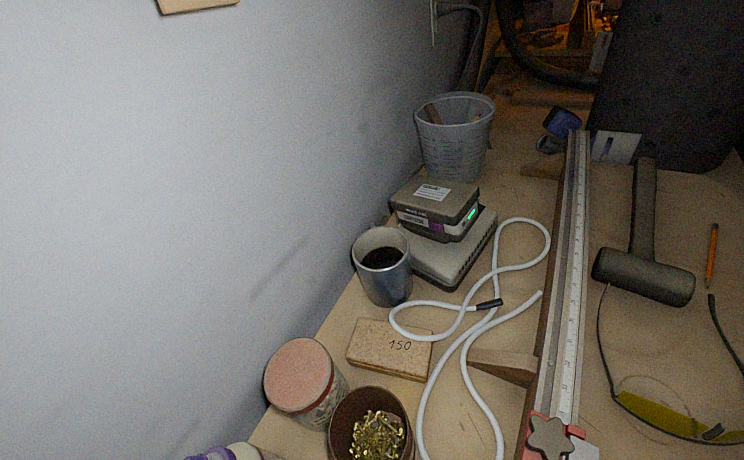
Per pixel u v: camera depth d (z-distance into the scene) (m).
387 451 0.293
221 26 0.262
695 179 0.499
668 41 0.507
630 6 0.555
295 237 0.420
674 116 0.560
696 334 0.330
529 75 1.140
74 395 0.218
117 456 0.256
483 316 0.410
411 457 0.278
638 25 0.544
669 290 0.339
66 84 0.180
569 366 0.282
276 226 0.382
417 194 0.446
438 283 0.445
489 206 0.561
